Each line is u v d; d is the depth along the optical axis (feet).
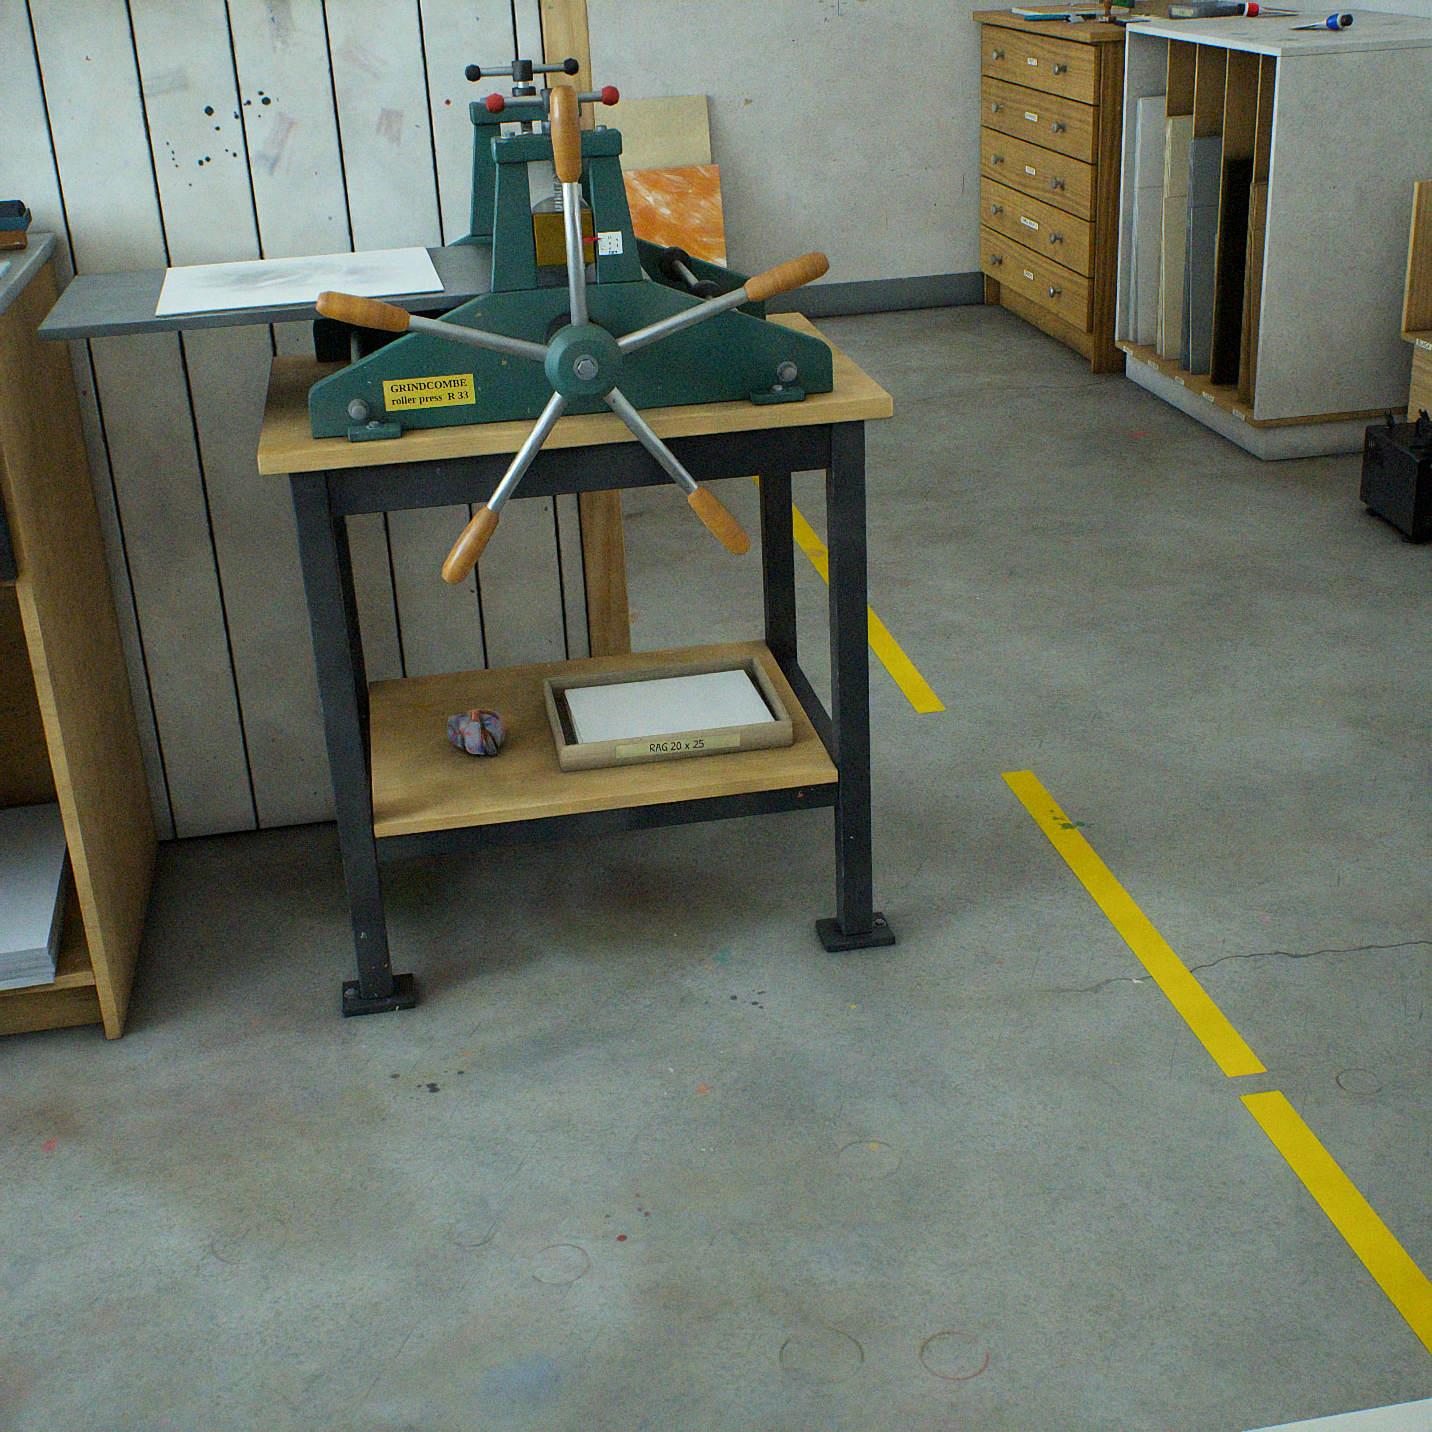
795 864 8.916
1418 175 13.769
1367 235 13.875
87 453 8.598
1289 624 11.385
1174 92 15.533
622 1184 6.784
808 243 19.603
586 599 9.361
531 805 7.721
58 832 8.484
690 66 18.735
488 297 7.004
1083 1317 6.055
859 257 19.751
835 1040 7.557
